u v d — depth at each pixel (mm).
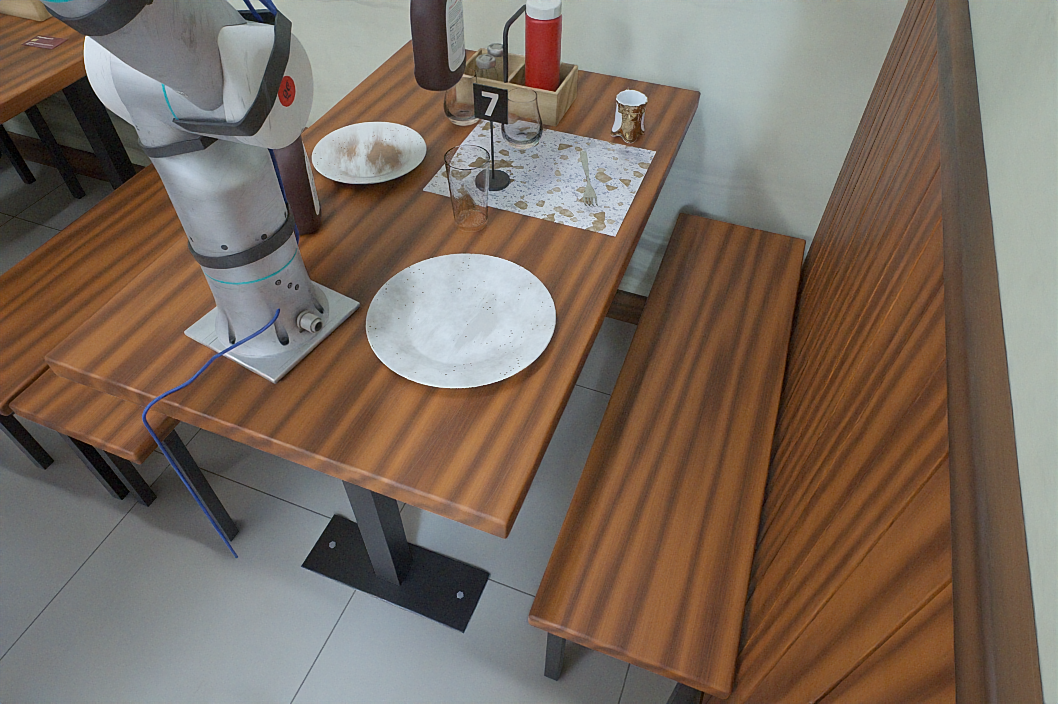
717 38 1415
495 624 1456
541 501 1653
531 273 1038
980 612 336
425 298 1027
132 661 1403
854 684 514
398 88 1476
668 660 970
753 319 1426
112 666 1397
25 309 1441
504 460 845
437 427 878
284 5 1744
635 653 977
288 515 1626
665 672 971
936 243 634
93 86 702
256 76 652
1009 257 490
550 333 954
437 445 859
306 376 934
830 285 1181
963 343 461
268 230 840
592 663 1403
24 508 1637
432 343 965
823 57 1366
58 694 1361
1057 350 386
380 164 1267
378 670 1393
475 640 1433
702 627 1001
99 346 970
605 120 1389
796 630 727
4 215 2403
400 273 1038
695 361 1348
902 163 887
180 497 1658
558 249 1116
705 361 1348
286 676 1385
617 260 1098
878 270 841
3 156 2654
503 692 1366
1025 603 335
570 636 1005
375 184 1237
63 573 1529
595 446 1213
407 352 944
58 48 1601
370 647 1423
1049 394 380
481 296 1030
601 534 1100
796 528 880
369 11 1667
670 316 1431
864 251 968
